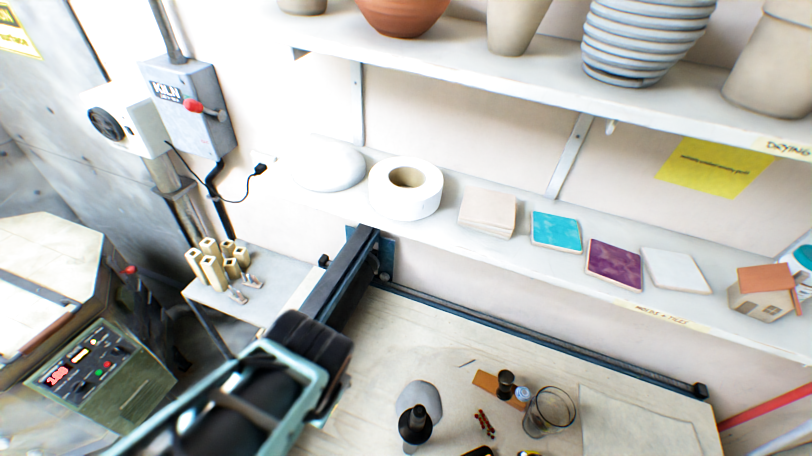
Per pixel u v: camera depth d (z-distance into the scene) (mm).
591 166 740
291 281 1293
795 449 1097
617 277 644
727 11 518
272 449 197
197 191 1317
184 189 1229
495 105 724
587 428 892
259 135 1012
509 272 1033
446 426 870
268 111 941
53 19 964
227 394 219
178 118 940
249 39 817
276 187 757
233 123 1016
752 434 1145
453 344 1028
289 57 812
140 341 1307
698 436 904
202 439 189
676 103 437
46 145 1444
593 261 668
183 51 905
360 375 941
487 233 706
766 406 969
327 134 925
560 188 798
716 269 694
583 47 467
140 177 1358
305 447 812
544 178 795
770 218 687
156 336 1458
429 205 709
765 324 610
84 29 973
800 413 1009
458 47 518
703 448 885
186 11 825
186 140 989
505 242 698
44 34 1015
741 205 689
